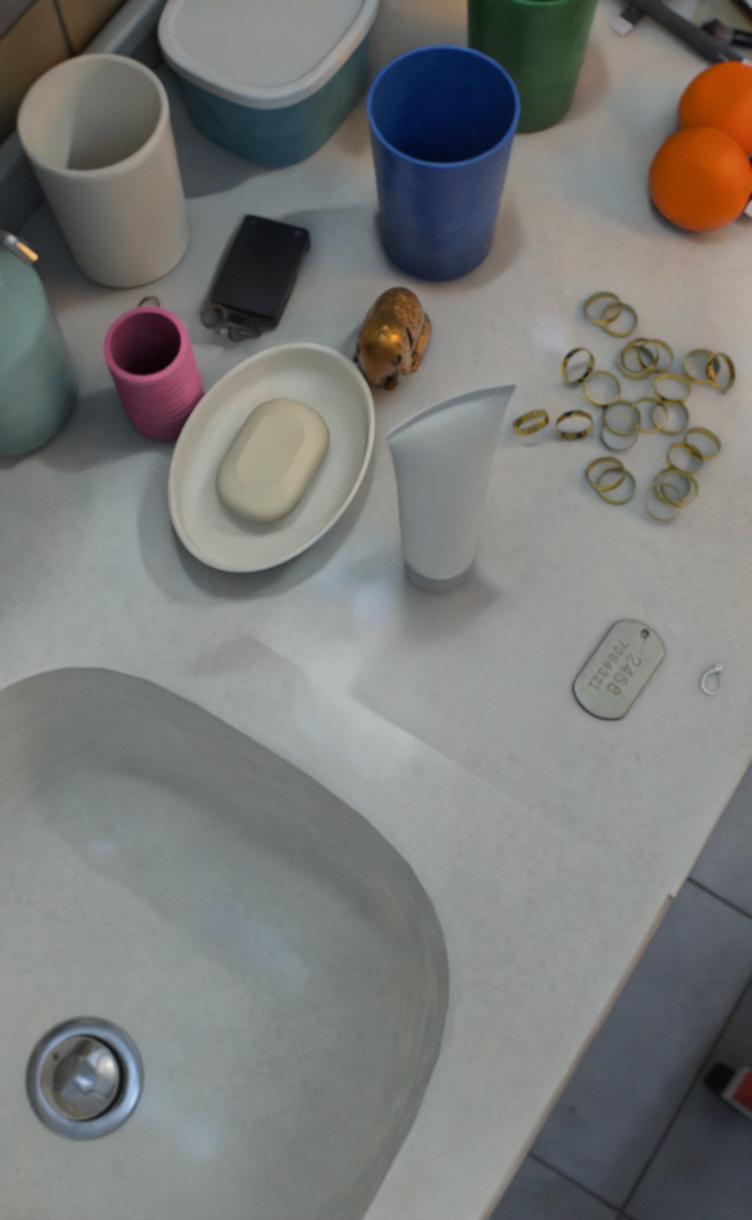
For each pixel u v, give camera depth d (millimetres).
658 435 671
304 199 719
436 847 613
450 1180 569
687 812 614
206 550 649
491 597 648
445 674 637
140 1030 726
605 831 613
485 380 683
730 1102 1292
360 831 645
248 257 693
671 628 641
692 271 699
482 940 600
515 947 598
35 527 666
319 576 654
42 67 683
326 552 657
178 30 677
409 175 612
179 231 688
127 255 674
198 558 630
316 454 646
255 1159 701
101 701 686
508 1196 1344
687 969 1406
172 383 629
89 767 745
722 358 683
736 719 627
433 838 614
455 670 638
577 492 663
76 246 676
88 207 632
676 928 1420
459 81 638
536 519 659
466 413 510
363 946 722
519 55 664
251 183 723
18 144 682
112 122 672
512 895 605
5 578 658
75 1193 701
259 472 639
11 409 627
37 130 639
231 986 731
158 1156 706
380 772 624
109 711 698
